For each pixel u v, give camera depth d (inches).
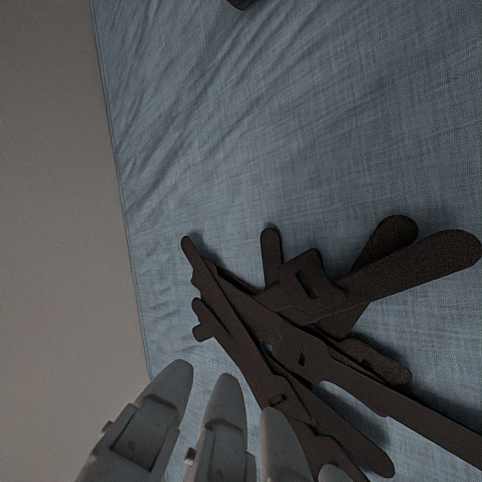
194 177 9.13
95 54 13.66
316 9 5.50
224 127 7.81
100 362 12.02
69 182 11.85
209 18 7.73
